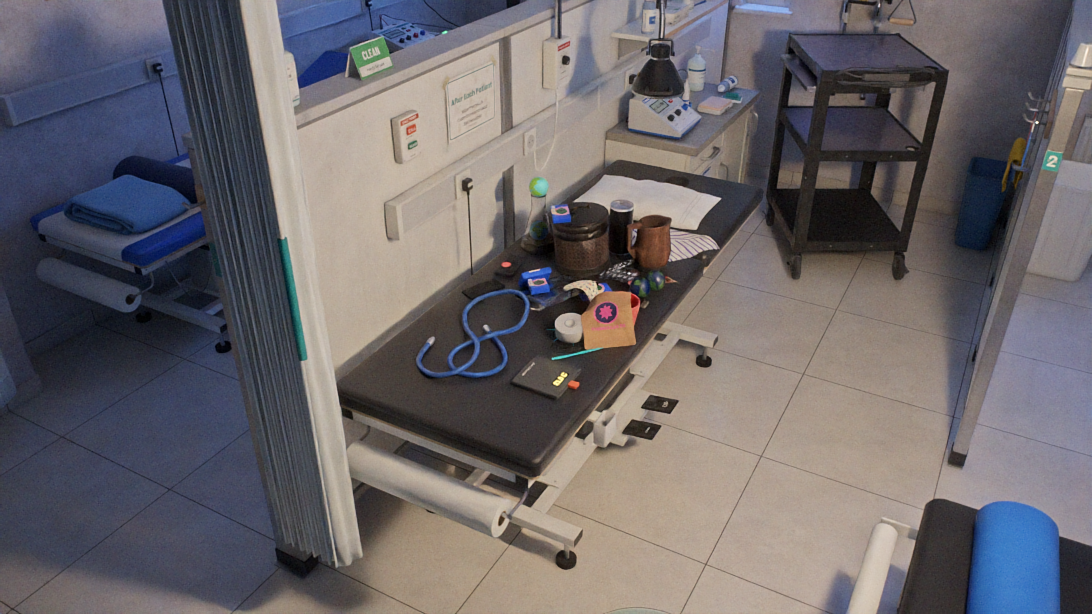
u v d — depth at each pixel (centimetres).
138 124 401.4
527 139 323.4
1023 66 456.2
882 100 465.1
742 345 391.5
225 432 339.8
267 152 180.6
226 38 171.9
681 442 334.6
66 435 338.3
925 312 415.4
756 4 515.9
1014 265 280.6
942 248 471.6
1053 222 430.0
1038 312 415.3
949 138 490.0
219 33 173.3
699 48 440.4
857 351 387.3
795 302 423.4
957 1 457.4
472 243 319.0
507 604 269.2
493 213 327.1
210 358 383.0
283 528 249.5
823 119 401.6
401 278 284.6
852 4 482.9
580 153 381.3
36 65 353.1
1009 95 465.5
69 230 345.0
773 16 501.8
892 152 409.8
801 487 313.4
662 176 372.0
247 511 303.3
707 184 364.8
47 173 368.7
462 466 323.0
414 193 271.7
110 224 341.9
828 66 397.7
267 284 202.8
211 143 188.8
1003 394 360.3
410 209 270.6
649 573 279.6
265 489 267.2
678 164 387.6
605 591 273.5
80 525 297.7
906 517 300.6
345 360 269.1
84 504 306.3
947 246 473.6
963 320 409.3
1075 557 224.0
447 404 239.5
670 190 337.5
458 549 288.4
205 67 179.2
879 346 390.7
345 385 247.2
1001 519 223.3
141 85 397.7
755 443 334.0
